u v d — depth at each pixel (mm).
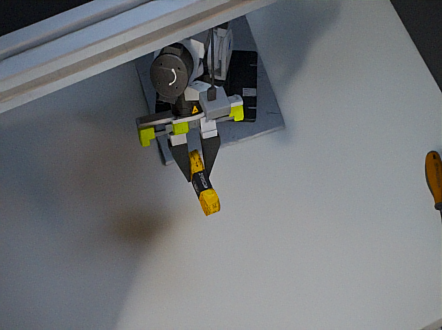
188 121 1786
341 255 1983
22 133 2083
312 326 1923
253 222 2009
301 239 1996
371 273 1969
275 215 2016
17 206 2015
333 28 2201
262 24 2202
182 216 2012
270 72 2152
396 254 1986
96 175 2046
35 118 2098
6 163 2054
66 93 2123
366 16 2215
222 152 2072
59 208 2015
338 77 2150
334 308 1938
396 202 2032
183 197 2029
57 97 2119
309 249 1987
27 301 1934
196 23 1082
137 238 1991
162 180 2044
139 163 2059
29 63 1026
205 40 1682
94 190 2032
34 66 1025
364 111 2117
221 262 1973
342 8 2223
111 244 1985
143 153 2068
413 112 2118
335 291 1952
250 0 1095
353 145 2084
